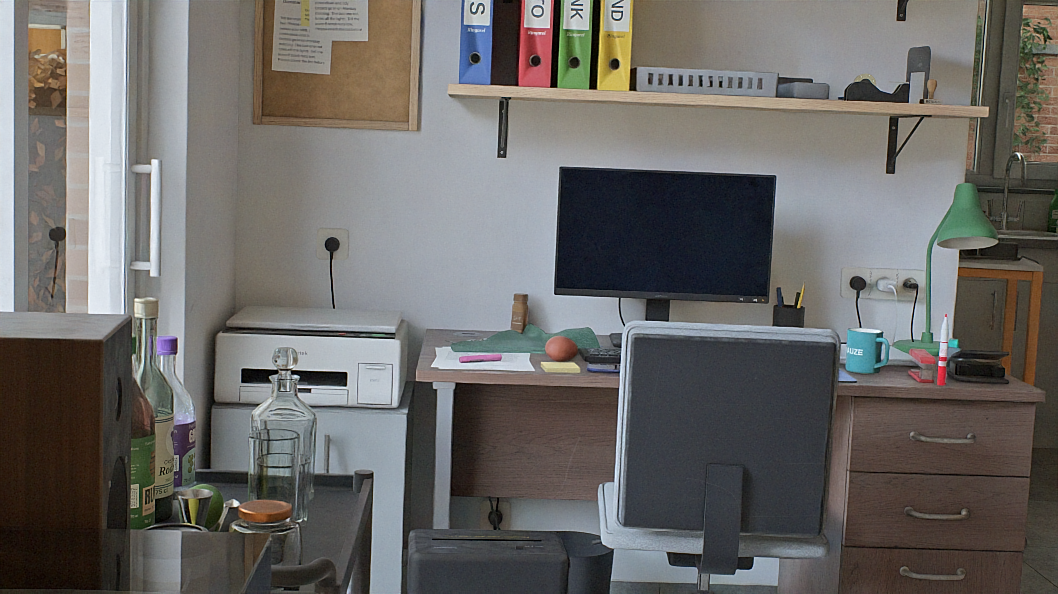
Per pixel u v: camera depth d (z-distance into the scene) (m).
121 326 1.241
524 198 3.658
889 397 3.091
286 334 3.255
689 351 2.736
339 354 3.261
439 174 3.642
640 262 3.505
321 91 3.593
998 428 3.107
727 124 3.657
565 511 3.758
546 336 3.441
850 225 3.700
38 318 1.251
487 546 2.916
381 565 3.283
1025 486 3.125
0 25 2.114
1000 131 6.557
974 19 3.650
